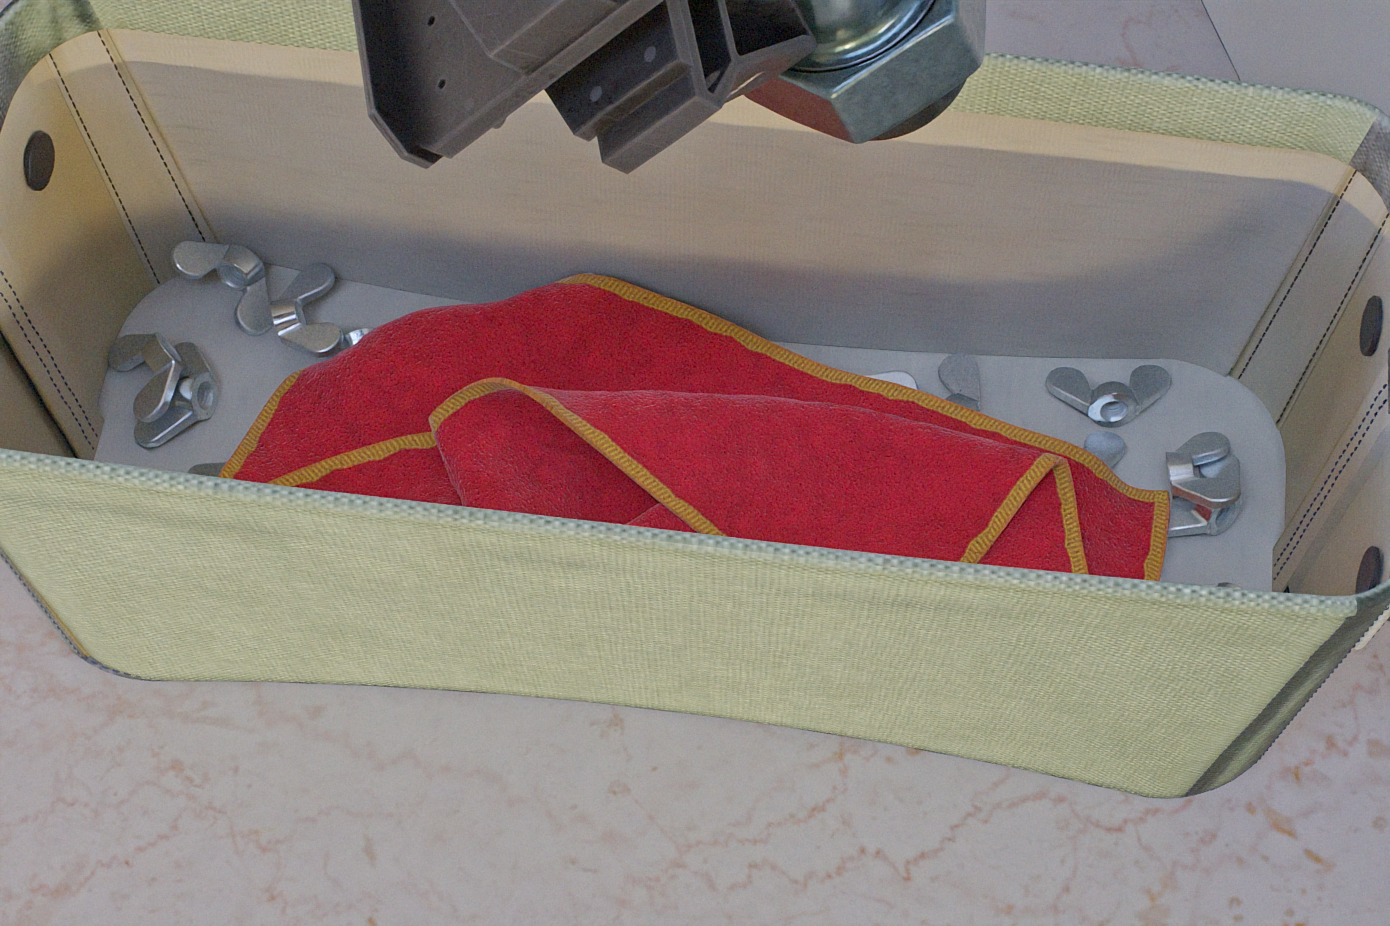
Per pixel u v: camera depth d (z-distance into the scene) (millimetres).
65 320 722
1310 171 665
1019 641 611
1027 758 692
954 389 749
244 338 766
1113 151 669
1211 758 667
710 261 736
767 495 710
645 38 433
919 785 699
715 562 585
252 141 718
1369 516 641
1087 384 752
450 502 716
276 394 742
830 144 682
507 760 703
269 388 758
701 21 450
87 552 633
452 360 729
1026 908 683
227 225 762
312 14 658
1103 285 726
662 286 749
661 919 681
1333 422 694
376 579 628
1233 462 740
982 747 691
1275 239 696
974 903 683
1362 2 709
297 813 695
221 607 661
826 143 682
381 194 730
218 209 754
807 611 609
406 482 722
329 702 711
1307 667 606
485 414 715
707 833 693
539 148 700
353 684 713
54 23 663
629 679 684
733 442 712
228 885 685
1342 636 588
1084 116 656
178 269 755
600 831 693
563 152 700
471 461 708
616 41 438
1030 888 685
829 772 701
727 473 708
